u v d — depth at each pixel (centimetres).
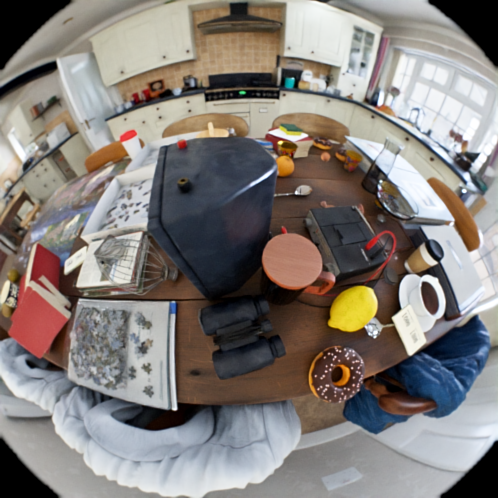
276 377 23.8
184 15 55.7
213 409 29.2
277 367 24.7
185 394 21.8
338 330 27.5
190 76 136.3
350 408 30.9
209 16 70.7
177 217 12.1
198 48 110.2
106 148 65.5
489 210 50.3
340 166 58.3
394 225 41.7
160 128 163.7
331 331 27.5
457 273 25.7
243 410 22.9
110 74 91.8
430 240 25.8
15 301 21.5
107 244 30.3
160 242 13.3
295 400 72.9
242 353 21.9
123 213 44.0
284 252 23.0
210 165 15.7
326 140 65.3
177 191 13.6
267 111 158.2
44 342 18.0
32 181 142.6
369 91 142.0
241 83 145.6
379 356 23.9
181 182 12.6
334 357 21.8
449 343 23.8
